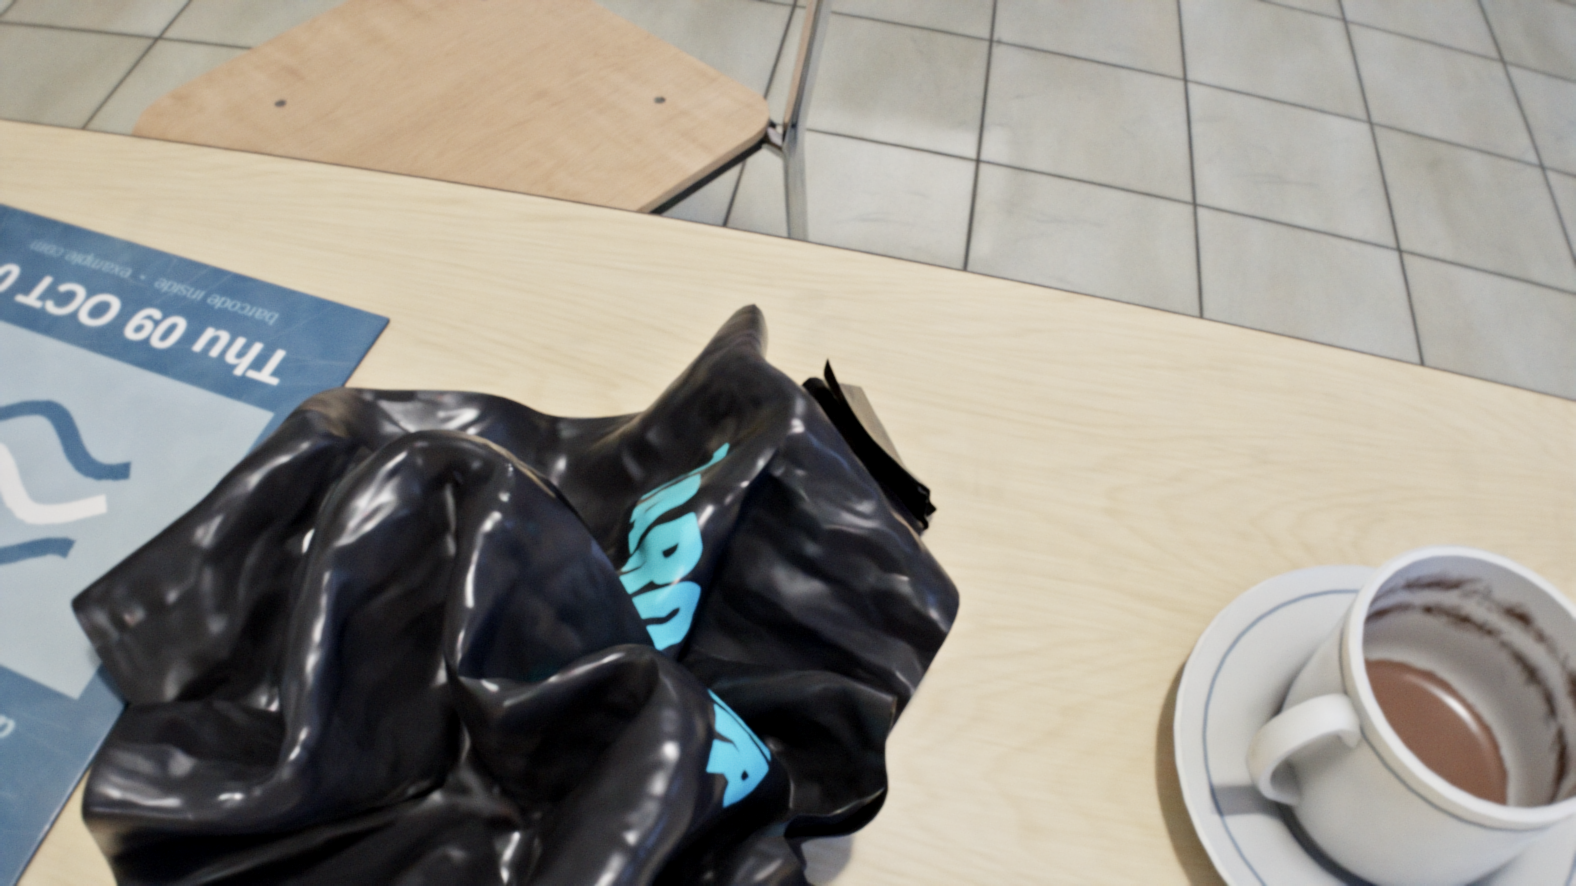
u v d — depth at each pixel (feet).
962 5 6.561
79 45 5.940
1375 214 5.814
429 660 1.230
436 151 3.335
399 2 3.741
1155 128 6.049
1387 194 5.919
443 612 1.214
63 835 1.219
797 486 1.287
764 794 1.146
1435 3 7.139
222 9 6.162
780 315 1.724
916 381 1.671
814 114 5.892
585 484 1.513
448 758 1.266
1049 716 1.392
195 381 1.575
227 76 3.482
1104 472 1.603
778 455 1.279
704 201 5.473
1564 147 6.360
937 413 1.641
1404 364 1.764
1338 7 6.959
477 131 3.394
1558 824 1.091
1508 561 1.232
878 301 1.753
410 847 1.219
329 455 1.328
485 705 1.062
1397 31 6.875
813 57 3.286
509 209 1.814
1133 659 1.442
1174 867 1.292
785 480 1.292
